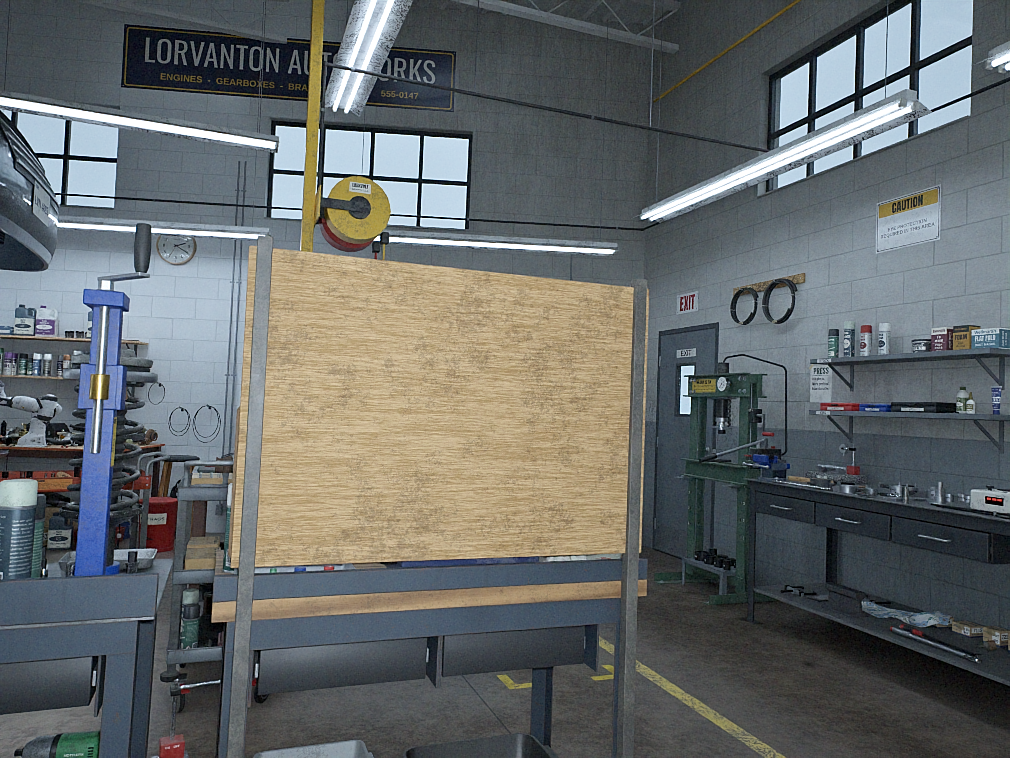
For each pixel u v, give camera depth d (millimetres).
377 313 1600
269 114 7313
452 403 1653
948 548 3444
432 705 3205
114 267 7136
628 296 1821
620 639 1797
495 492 1683
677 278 6952
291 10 7375
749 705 3354
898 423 4592
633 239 7540
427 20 7476
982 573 4049
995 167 4106
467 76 7482
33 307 7063
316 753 1968
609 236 7523
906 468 4522
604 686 3505
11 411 7007
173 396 7125
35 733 2831
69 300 7091
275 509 1513
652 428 7218
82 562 1480
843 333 5037
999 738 3137
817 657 4076
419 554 1616
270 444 1514
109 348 1508
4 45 7150
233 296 7209
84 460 1487
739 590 5218
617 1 7267
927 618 3996
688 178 6875
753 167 4538
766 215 5834
